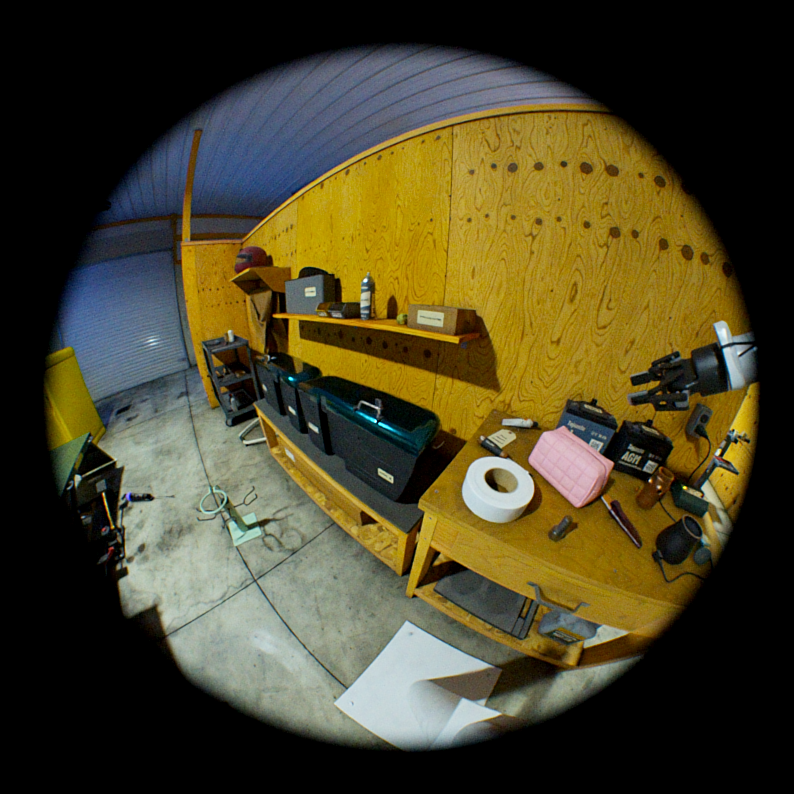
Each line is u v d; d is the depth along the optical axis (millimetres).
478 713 121
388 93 954
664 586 156
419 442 630
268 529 1104
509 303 673
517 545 334
